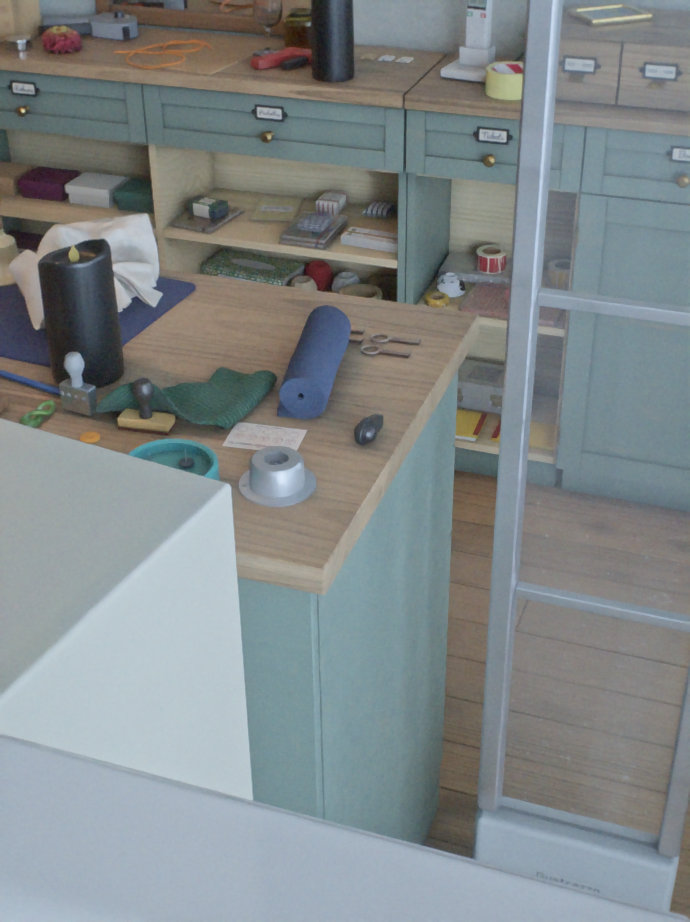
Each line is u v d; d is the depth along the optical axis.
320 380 1.491
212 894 0.200
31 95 2.898
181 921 0.196
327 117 2.686
